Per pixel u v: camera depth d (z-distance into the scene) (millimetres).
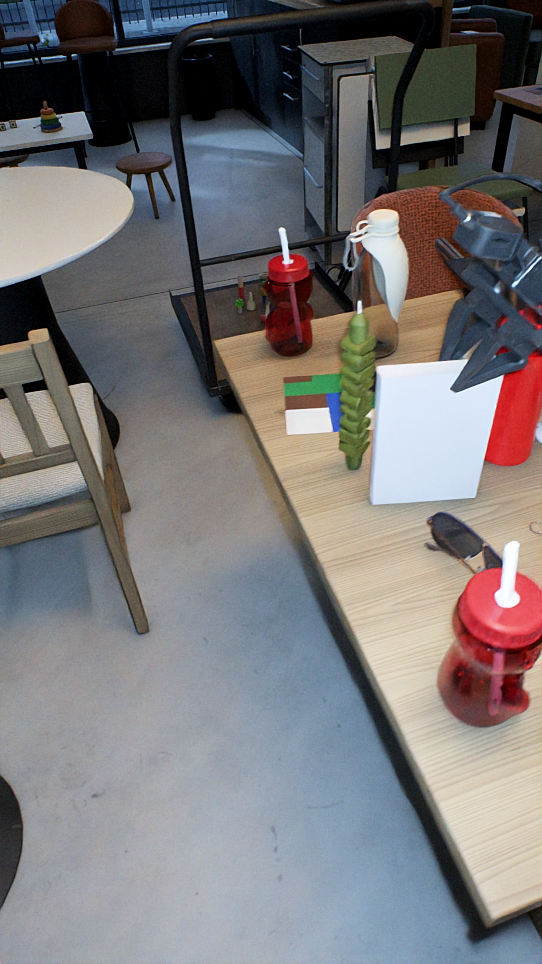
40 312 1764
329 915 1097
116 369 2467
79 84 5135
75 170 1893
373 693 1398
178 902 1125
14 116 4656
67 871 1172
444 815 511
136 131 5183
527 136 3565
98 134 4857
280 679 1437
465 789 524
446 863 1145
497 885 472
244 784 1270
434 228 1482
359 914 1096
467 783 527
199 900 1125
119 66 5138
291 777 1274
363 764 1285
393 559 710
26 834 1224
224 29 1285
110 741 1353
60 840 1213
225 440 2096
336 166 2484
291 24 1317
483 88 4421
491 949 1049
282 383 985
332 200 2663
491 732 558
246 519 1820
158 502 1894
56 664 1501
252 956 1061
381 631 642
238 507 1858
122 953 1074
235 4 4667
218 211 3693
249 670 1459
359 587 684
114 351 2570
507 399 749
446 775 533
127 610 1606
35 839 1217
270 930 1086
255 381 993
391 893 1116
